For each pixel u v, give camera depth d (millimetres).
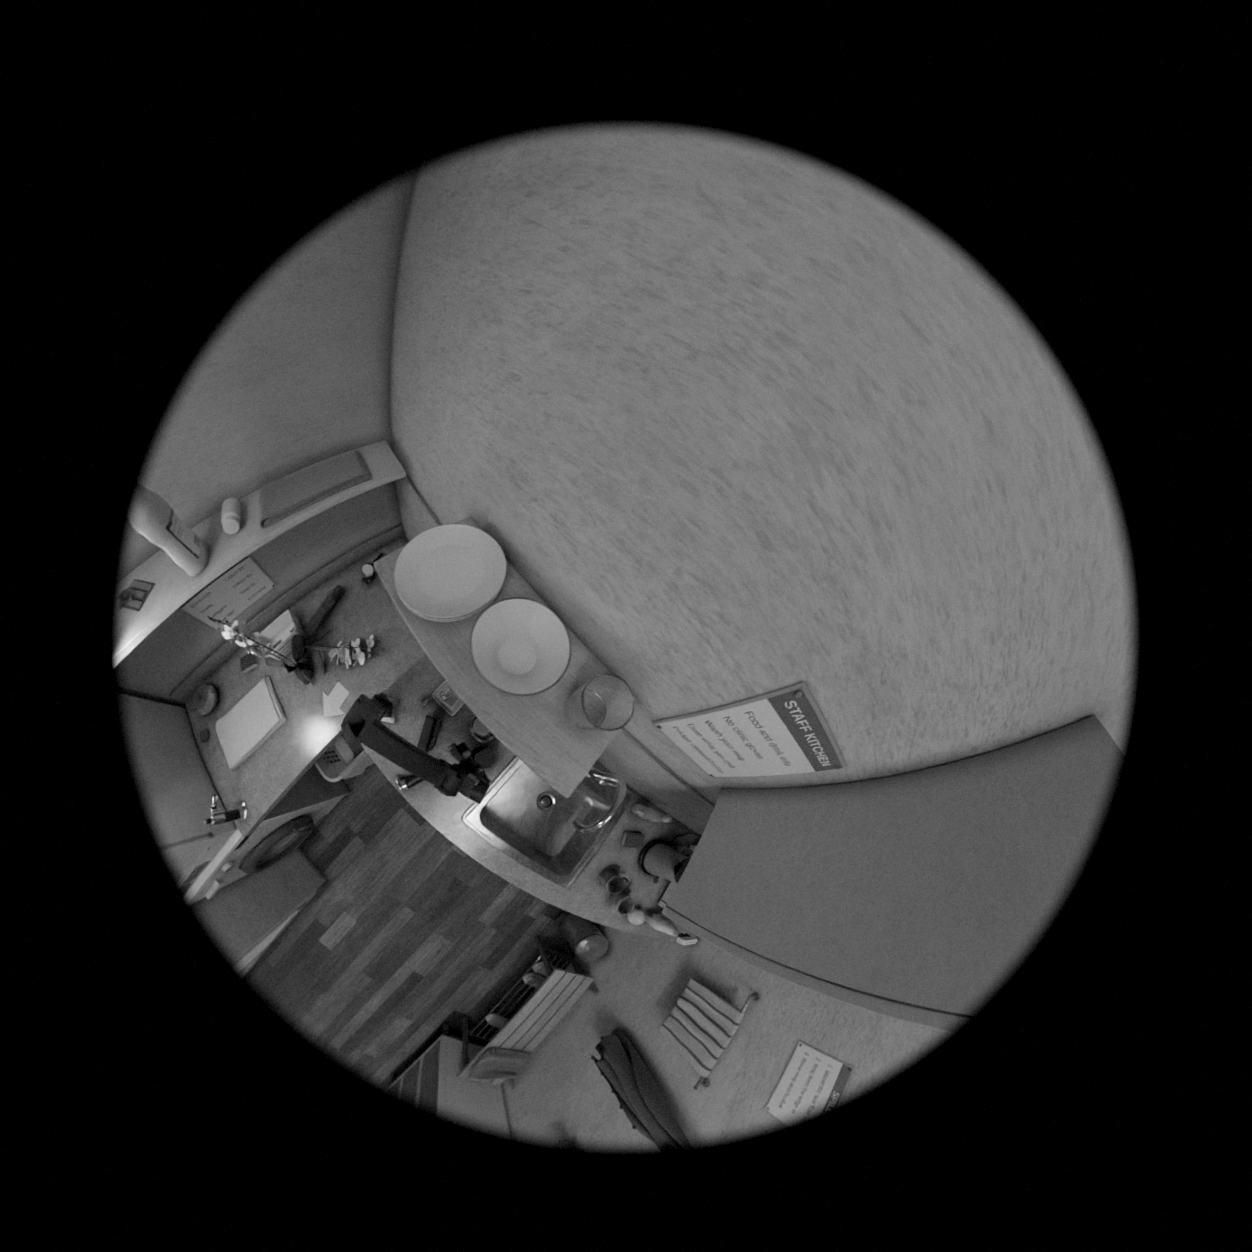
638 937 821
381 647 610
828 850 204
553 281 79
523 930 847
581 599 366
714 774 471
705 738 402
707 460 166
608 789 875
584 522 276
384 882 570
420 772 340
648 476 202
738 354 94
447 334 143
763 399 110
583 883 637
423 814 490
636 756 633
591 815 907
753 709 299
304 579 407
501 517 353
